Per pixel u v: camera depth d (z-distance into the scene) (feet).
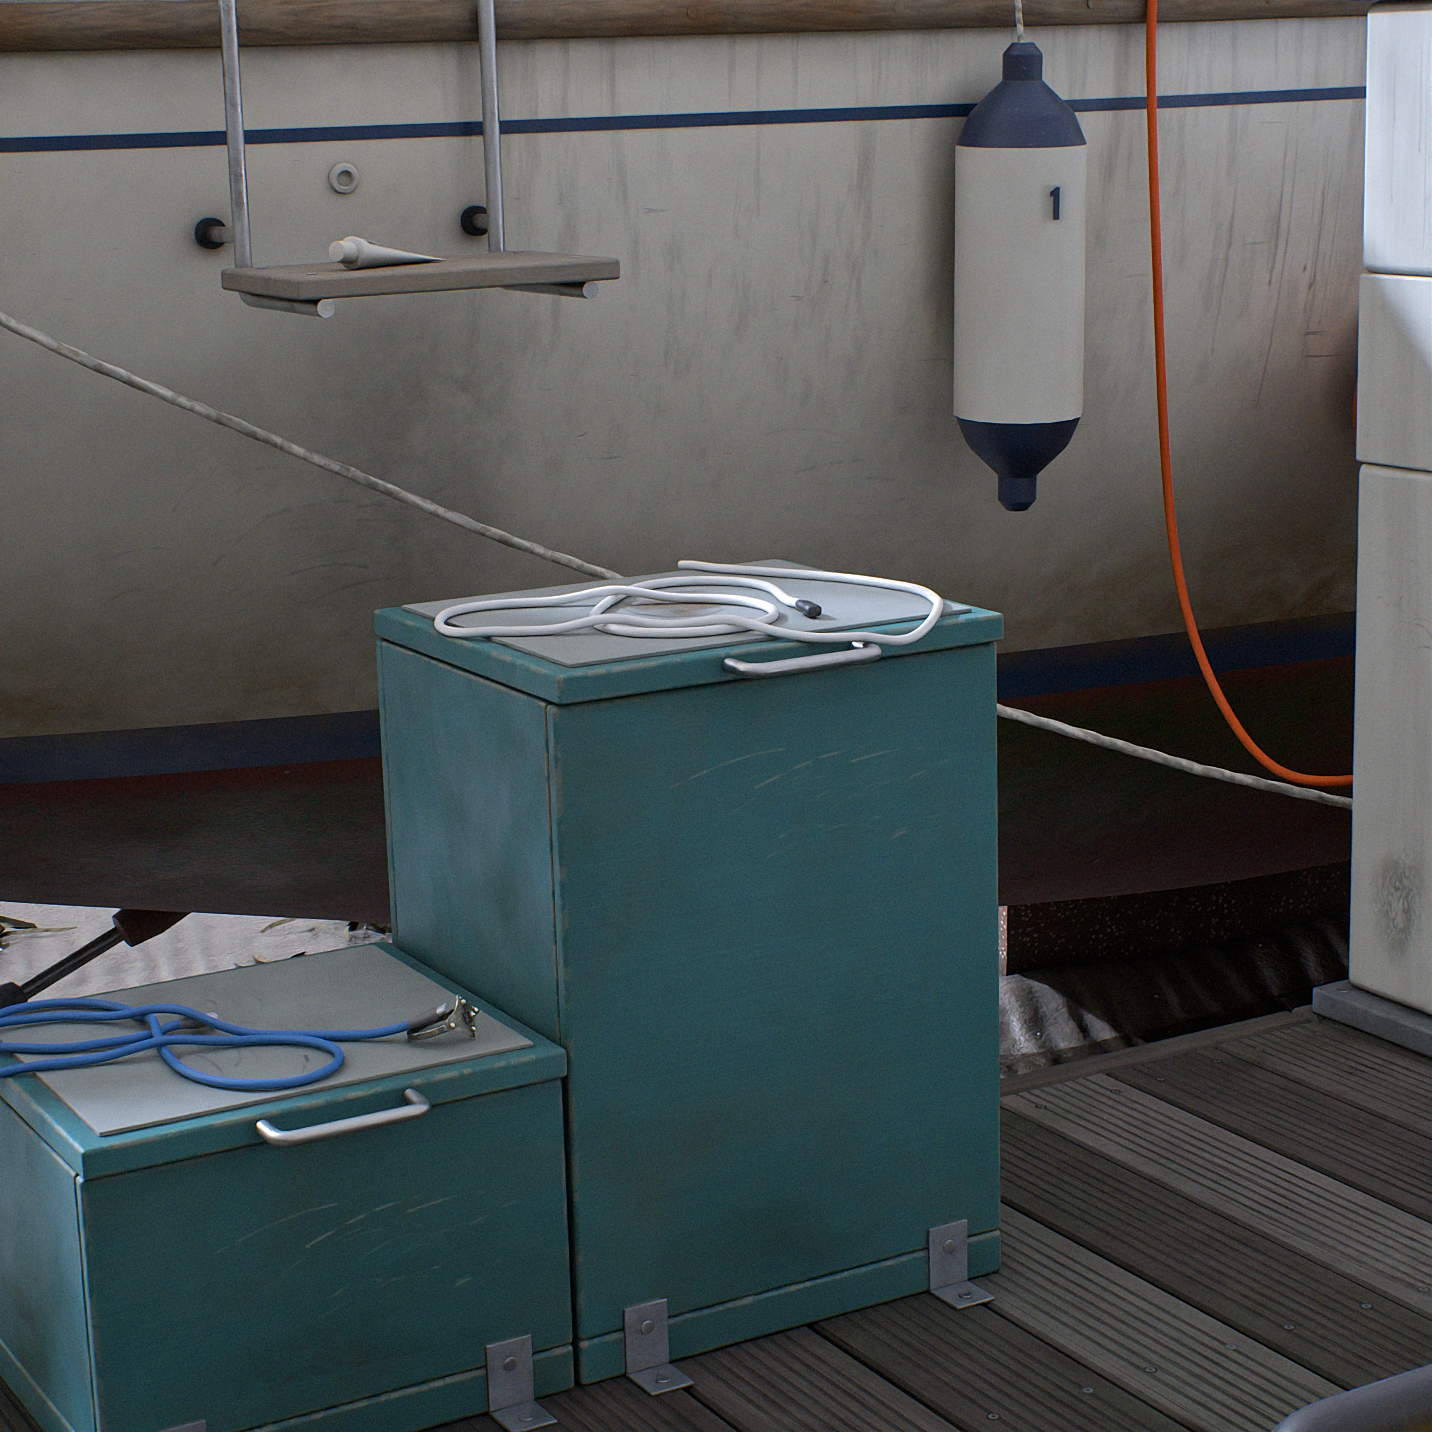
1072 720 12.599
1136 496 11.639
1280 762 13.673
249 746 11.214
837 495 11.071
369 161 9.752
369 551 10.515
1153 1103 9.672
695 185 10.228
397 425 10.213
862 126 10.404
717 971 7.662
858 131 10.403
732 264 10.394
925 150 10.527
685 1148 7.710
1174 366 11.344
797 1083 7.858
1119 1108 9.635
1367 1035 10.286
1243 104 11.028
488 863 7.753
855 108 10.371
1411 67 9.591
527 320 10.189
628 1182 7.637
